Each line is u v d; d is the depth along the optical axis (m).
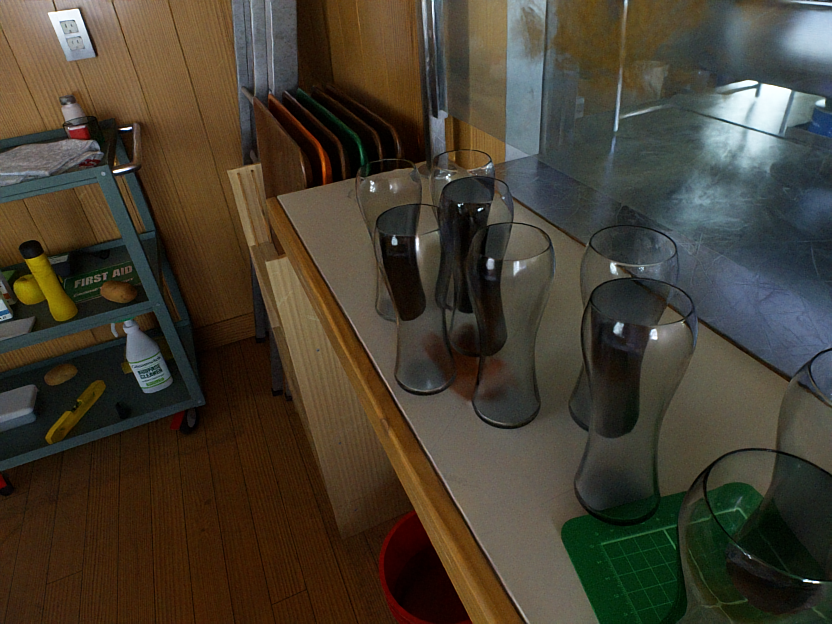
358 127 1.016
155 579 1.279
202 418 1.711
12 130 1.435
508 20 0.722
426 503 0.354
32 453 1.427
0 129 1.423
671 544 0.314
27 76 1.391
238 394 1.790
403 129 1.027
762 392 0.409
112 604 1.236
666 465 0.362
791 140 0.751
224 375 1.874
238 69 1.508
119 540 1.372
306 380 1.034
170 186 1.673
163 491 1.489
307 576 1.260
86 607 1.233
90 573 1.302
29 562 1.337
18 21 1.328
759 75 0.658
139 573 1.295
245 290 1.954
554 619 0.287
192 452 1.598
